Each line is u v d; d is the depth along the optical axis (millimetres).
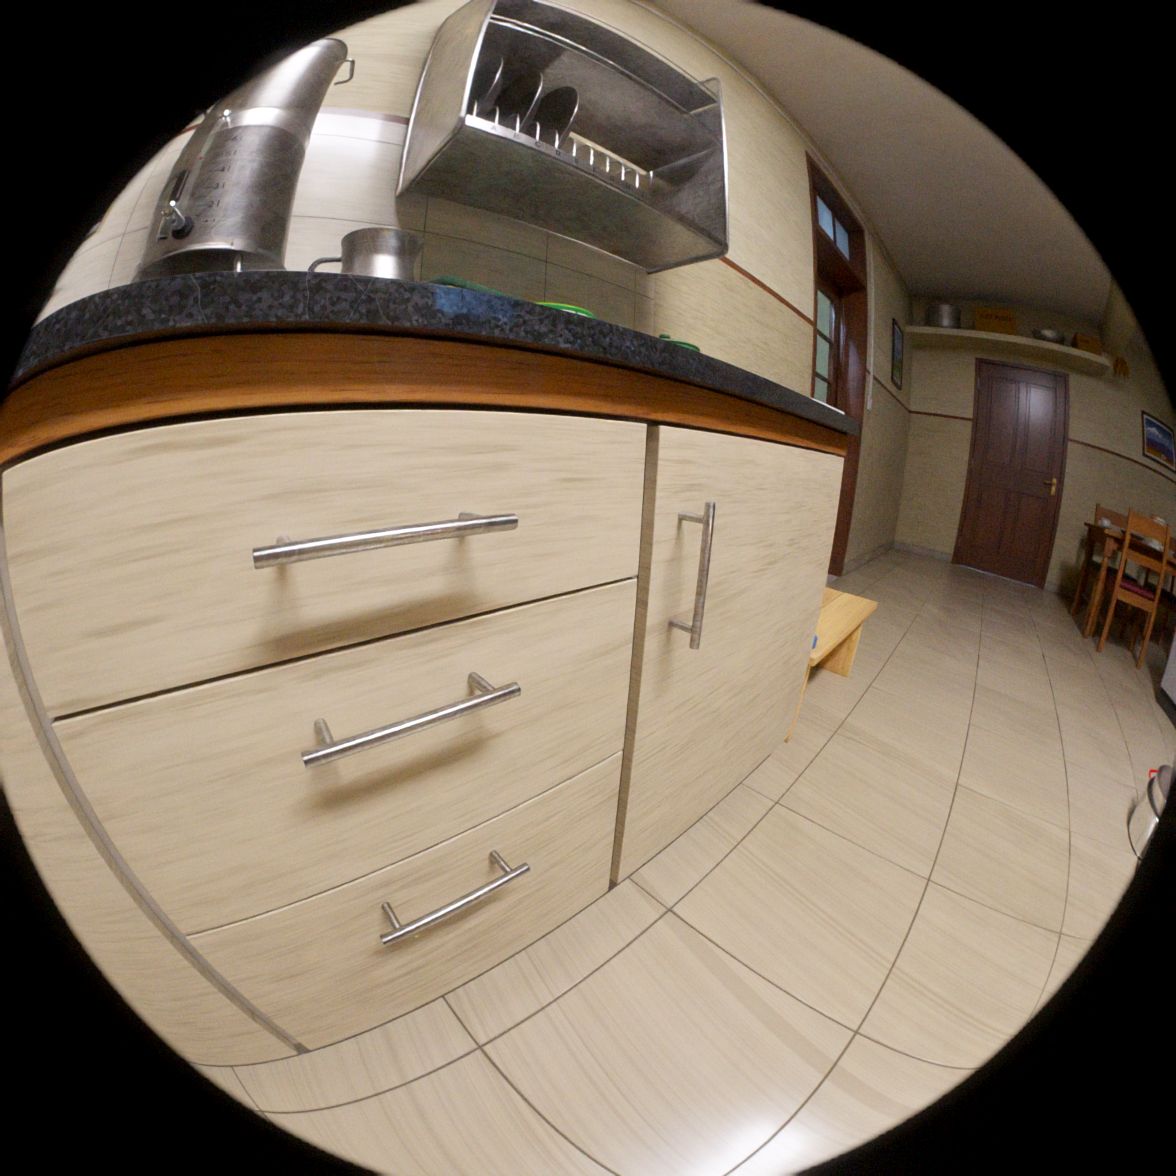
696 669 606
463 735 368
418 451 281
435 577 315
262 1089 232
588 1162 251
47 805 127
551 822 484
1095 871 457
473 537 328
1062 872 525
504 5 326
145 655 187
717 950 595
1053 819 690
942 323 2908
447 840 388
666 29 738
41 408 103
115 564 166
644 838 660
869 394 2597
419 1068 375
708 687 647
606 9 582
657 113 661
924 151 1183
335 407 640
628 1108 342
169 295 132
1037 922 443
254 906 257
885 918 598
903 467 3870
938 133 943
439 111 455
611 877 660
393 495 278
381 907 346
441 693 343
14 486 100
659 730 585
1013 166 741
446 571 320
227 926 241
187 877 215
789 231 1497
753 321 1457
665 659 545
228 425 195
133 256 332
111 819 171
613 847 644
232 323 164
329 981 319
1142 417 1644
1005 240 1617
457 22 367
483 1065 398
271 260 367
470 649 352
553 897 537
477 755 385
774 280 1494
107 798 170
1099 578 1701
